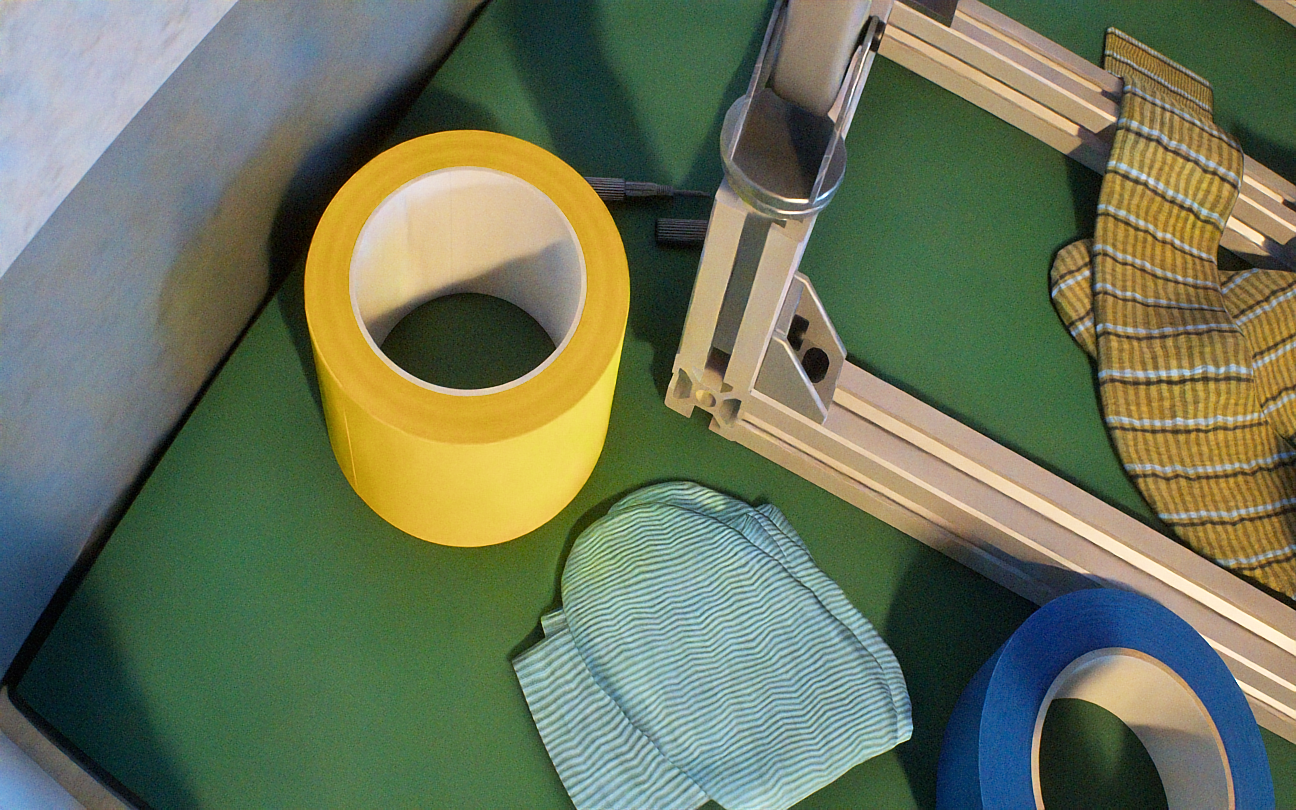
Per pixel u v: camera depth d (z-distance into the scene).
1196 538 0.408
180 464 0.360
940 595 0.384
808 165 0.309
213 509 0.355
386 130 0.454
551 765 0.334
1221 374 0.428
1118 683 0.357
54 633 0.325
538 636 0.354
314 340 0.322
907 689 0.365
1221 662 0.346
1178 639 0.348
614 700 0.338
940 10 0.487
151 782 0.310
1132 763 0.364
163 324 0.343
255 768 0.318
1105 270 0.463
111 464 0.342
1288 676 0.355
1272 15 0.609
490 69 0.470
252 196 0.369
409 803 0.322
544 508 0.363
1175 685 0.341
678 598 0.352
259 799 0.314
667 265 0.434
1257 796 0.325
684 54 0.494
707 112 0.478
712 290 0.348
